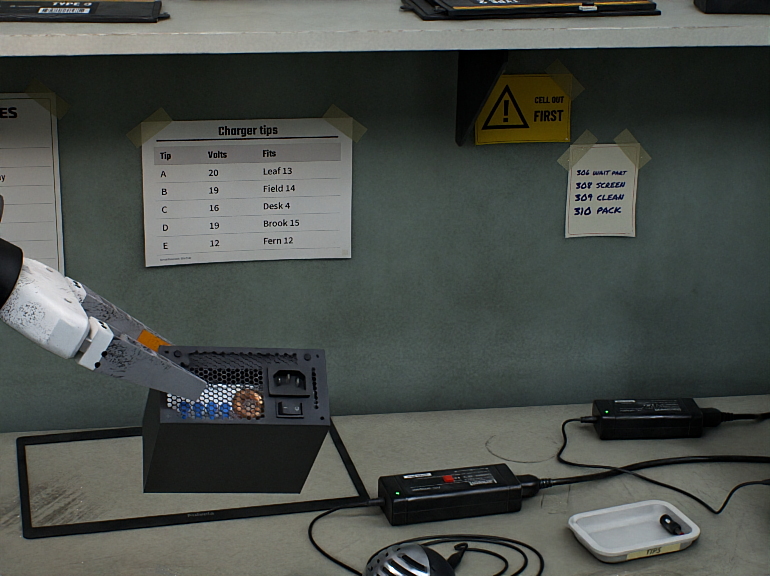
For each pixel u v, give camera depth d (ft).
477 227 5.590
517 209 5.591
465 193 5.539
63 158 5.269
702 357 5.915
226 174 5.371
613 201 5.633
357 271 5.576
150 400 4.110
